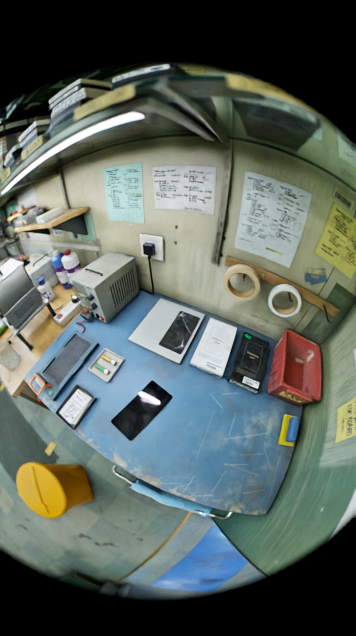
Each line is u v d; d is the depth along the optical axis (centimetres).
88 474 81.7
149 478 29.4
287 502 16.2
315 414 29.0
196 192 31.9
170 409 40.2
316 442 22.4
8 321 44.4
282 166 16.3
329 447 16.9
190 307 61.7
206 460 31.5
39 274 69.2
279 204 23.7
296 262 30.9
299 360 45.2
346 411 17.4
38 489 44.3
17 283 43.0
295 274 33.1
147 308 61.9
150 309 61.6
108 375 46.0
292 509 12.8
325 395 28.3
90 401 41.2
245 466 29.0
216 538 45.0
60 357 48.6
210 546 40.0
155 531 54.4
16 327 48.2
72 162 34.3
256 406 38.7
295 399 34.5
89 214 51.4
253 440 33.0
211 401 40.9
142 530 54.8
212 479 28.2
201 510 25.2
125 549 40.8
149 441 35.3
